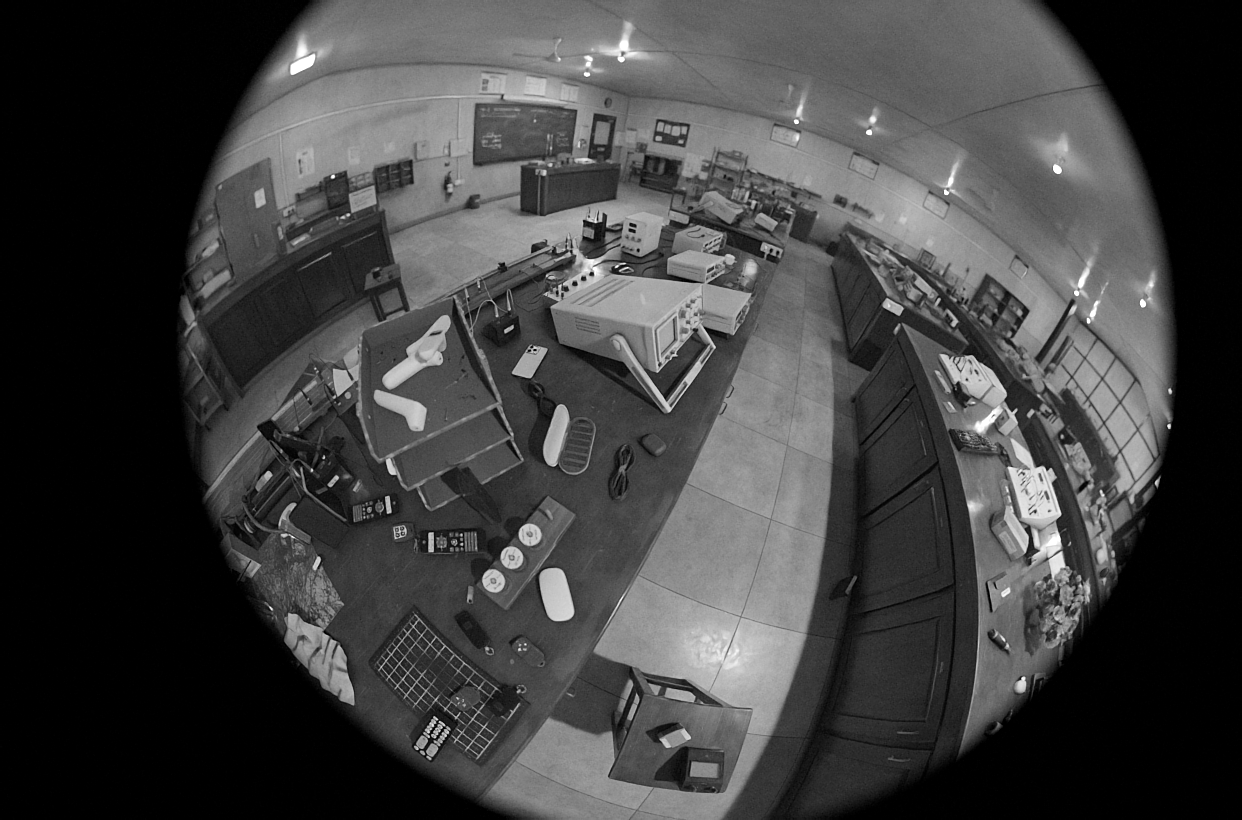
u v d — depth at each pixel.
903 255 6.147
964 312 3.444
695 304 0.969
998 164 1.629
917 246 6.260
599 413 0.794
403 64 1.797
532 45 2.523
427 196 3.713
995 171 1.832
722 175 7.716
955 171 2.931
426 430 0.383
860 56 1.456
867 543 1.193
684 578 1.142
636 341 0.783
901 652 0.488
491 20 1.472
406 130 2.636
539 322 1.043
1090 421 2.309
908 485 1.150
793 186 6.861
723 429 1.945
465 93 3.191
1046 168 0.881
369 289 1.330
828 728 0.400
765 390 2.337
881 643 0.612
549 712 0.206
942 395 1.250
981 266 5.419
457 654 0.233
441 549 0.382
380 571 0.281
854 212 6.697
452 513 0.462
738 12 1.430
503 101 4.013
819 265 5.756
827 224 7.214
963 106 1.196
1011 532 0.481
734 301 1.203
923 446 1.168
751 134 6.744
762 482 1.661
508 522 0.497
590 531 0.537
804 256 5.996
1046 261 2.916
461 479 0.394
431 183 3.657
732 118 6.677
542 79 4.434
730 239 2.904
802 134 6.195
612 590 0.446
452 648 0.239
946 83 1.070
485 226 3.990
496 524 0.484
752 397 2.244
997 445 0.983
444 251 3.123
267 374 0.877
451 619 0.287
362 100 1.598
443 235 3.521
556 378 0.855
